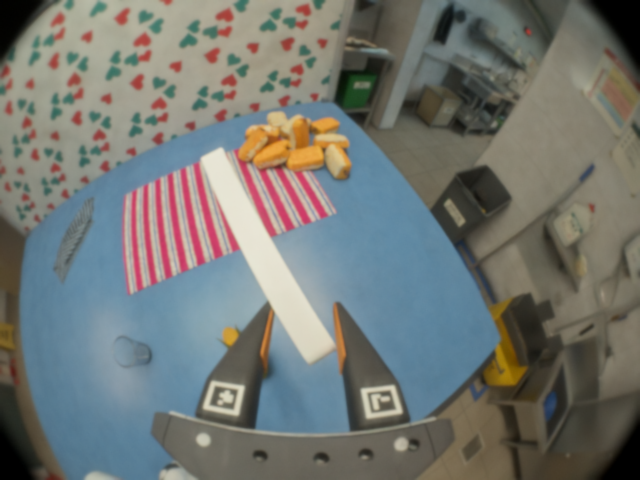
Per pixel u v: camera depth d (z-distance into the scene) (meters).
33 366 0.230
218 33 0.479
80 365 0.345
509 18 1.029
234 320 0.514
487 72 2.002
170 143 0.757
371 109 1.860
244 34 0.528
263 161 0.687
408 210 0.726
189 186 0.664
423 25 1.037
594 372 0.420
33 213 0.433
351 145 0.837
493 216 1.281
